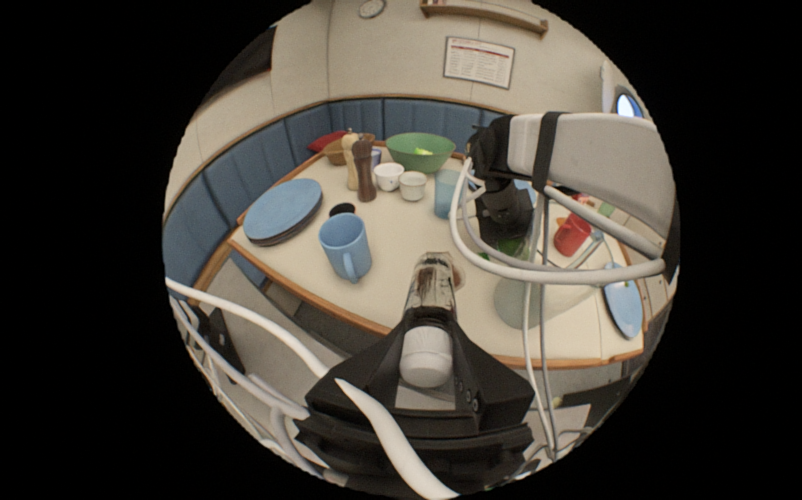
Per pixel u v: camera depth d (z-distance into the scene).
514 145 0.137
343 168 0.629
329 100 1.113
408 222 0.446
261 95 0.585
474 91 0.942
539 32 0.411
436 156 0.507
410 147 0.667
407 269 0.357
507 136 0.146
